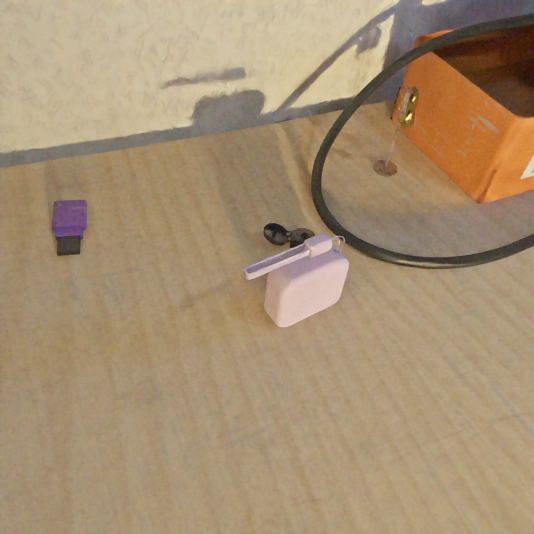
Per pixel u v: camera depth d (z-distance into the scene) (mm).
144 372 471
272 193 650
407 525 408
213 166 674
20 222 579
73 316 505
